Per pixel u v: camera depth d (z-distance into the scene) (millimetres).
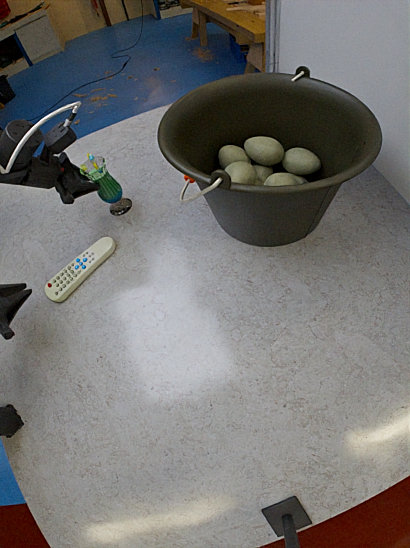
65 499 389
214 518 389
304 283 538
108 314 521
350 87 554
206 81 2182
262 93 459
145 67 2373
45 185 418
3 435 398
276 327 509
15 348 495
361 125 398
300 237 552
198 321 514
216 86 428
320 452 430
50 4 2327
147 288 539
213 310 522
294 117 498
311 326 509
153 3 2846
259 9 1531
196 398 466
